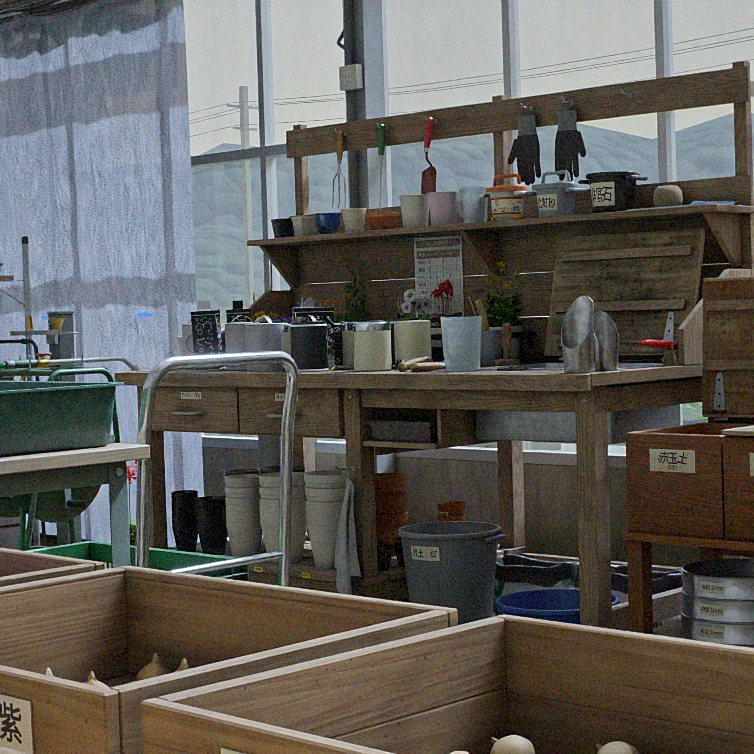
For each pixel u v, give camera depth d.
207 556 3.404
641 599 4.048
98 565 1.033
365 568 4.708
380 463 5.774
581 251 4.843
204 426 5.137
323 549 4.889
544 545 5.393
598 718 0.771
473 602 4.603
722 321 4.272
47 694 0.697
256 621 0.931
